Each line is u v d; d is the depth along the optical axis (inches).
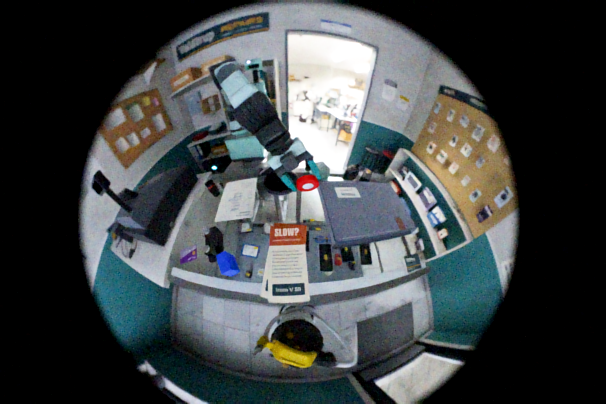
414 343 20.60
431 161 33.47
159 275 8.65
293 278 10.33
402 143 50.69
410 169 49.64
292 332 16.03
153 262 9.36
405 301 34.33
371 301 36.88
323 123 129.82
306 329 16.40
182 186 14.81
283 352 11.20
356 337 29.03
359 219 12.85
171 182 12.45
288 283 10.06
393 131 48.44
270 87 31.26
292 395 11.21
